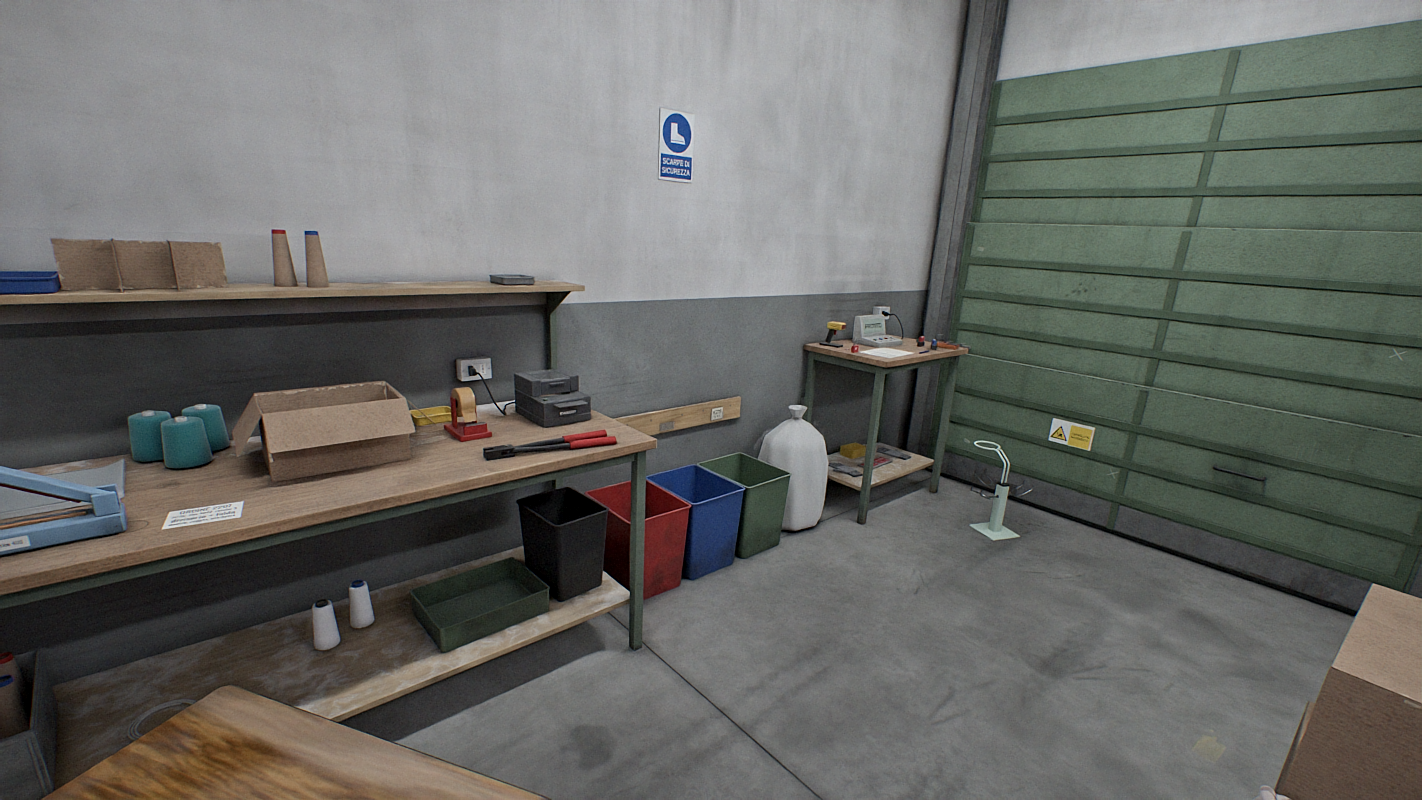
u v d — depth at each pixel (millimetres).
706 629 2660
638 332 2999
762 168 3262
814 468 3460
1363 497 2924
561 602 2416
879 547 3450
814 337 3878
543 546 2402
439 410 2389
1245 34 3108
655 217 2904
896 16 3654
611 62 2581
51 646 1876
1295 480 3096
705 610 2793
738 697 2279
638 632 2486
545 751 2003
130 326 1818
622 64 2615
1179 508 3481
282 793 963
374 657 2063
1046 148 3808
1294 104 2974
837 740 2106
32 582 1261
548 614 2337
